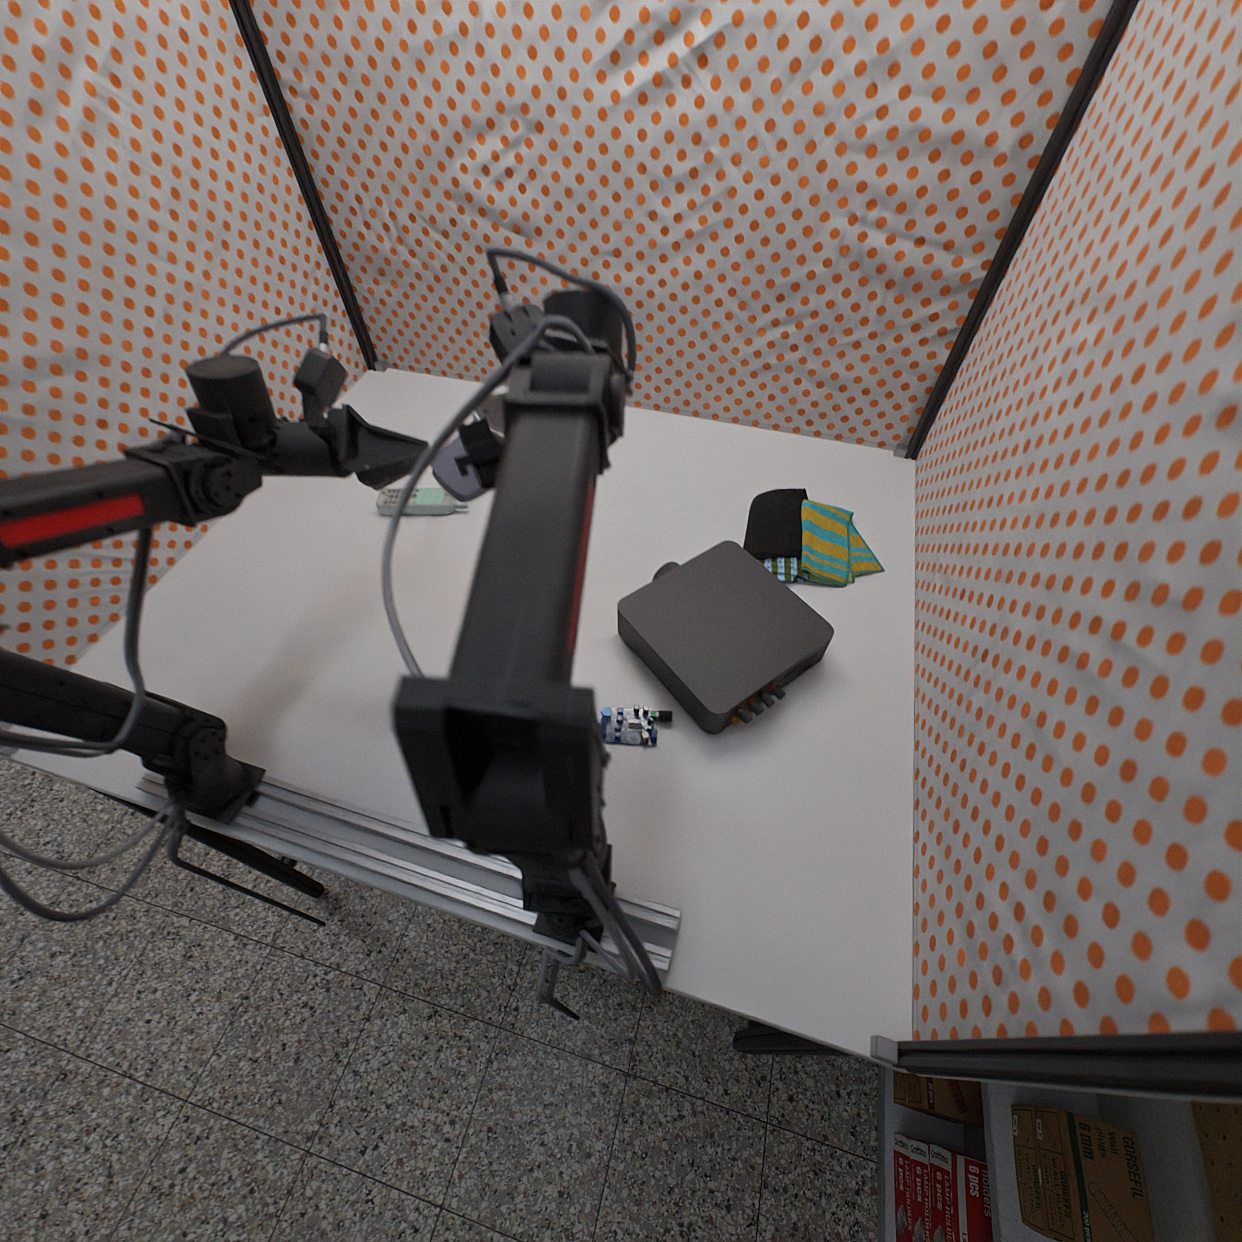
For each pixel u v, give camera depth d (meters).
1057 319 0.621
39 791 1.667
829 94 0.745
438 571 0.932
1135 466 0.432
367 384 1.253
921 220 0.816
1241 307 0.367
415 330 1.195
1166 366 0.425
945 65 0.698
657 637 0.773
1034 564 0.546
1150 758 0.352
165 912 1.474
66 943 1.436
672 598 0.811
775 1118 1.223
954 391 0.931
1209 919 0.292
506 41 0.797
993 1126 0.823
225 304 0.933
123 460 0.513
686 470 1.069
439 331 1.180
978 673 0.610
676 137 0.823
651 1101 1.242
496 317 0.485
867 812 0.696
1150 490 0.409
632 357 0.435
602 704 0.787
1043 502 0.557
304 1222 1.142
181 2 0.782
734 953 0.610
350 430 0.583
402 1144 1.207
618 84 0.797
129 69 0.743
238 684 0.812
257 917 1.464
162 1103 1.252
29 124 0.663
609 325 0.432
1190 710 0.332
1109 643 0.414
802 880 0.652
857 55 0.712
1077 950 0.375
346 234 1.077
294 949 1.421
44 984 1.386
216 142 0.865
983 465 0.733
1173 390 0.411
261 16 0.857
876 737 0.753
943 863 0.587
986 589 0.639
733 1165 1.181
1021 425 0.647
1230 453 0.347
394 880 0.657
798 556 0.910
